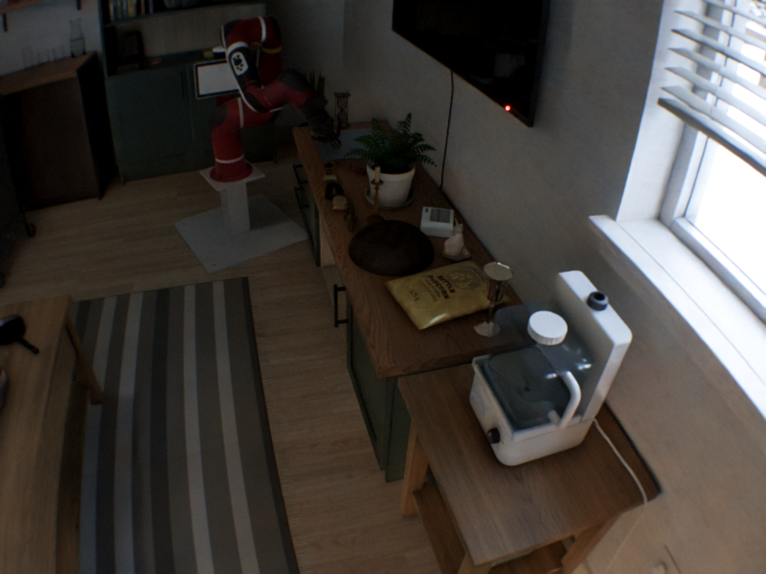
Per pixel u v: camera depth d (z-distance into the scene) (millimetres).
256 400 1777
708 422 798
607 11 891
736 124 703
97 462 1497
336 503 1489
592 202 1088
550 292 1317
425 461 1276
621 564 1062
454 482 947
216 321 2078
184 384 1806
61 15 2477
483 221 1648
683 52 763
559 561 1185
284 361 1938
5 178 2155
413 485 1343
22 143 2437
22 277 2238
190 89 2753
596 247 1099
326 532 1409
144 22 2693
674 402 892
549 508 899
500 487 938
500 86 1253
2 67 2502
